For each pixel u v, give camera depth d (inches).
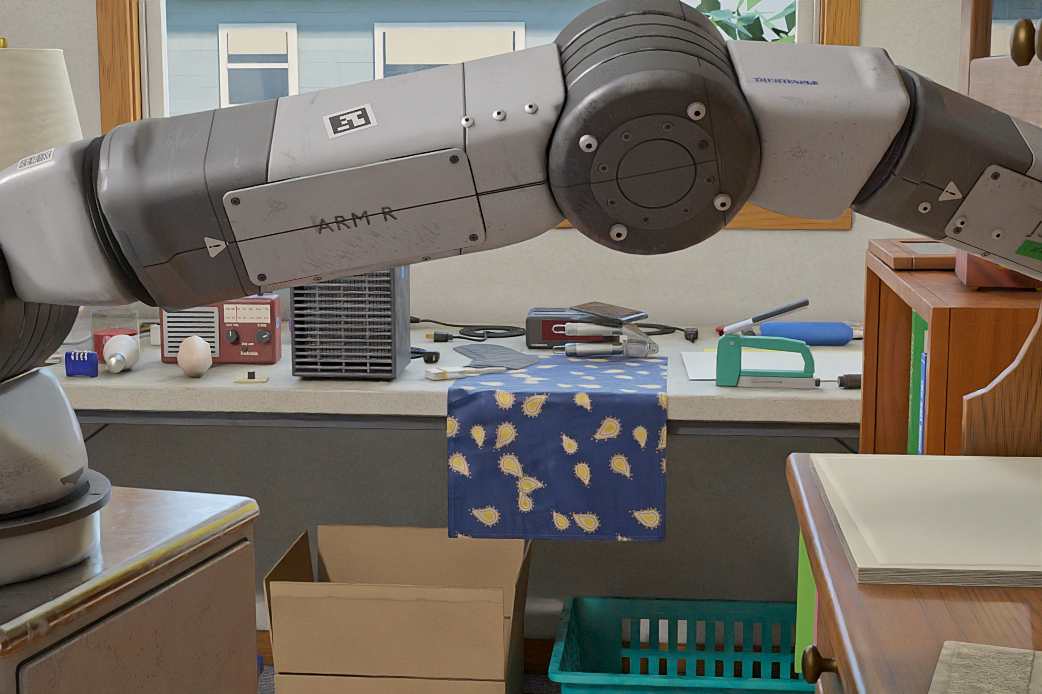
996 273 70.70
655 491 98.98
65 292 30.56
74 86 130.06
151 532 35.00
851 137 30.04
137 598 33.25
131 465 134.50
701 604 116.93
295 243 30.65
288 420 101.78
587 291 128.64
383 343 103.22
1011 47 41.94
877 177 30.68
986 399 58.89
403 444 132.00
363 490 132.92
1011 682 36.97
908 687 37.12
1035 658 38.53
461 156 29.71
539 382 102.19
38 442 32.22
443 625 103.03
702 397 98.11
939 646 39.85
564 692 103.22
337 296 103.04
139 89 130.51
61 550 32.10
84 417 103.03
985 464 57.06
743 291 127.46
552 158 29.63
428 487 132.36
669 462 130.12
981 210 31.31
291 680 105.01
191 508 37.00
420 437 131.77
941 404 66.85
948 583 44.76
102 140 31.29
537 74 30.40
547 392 99.01
